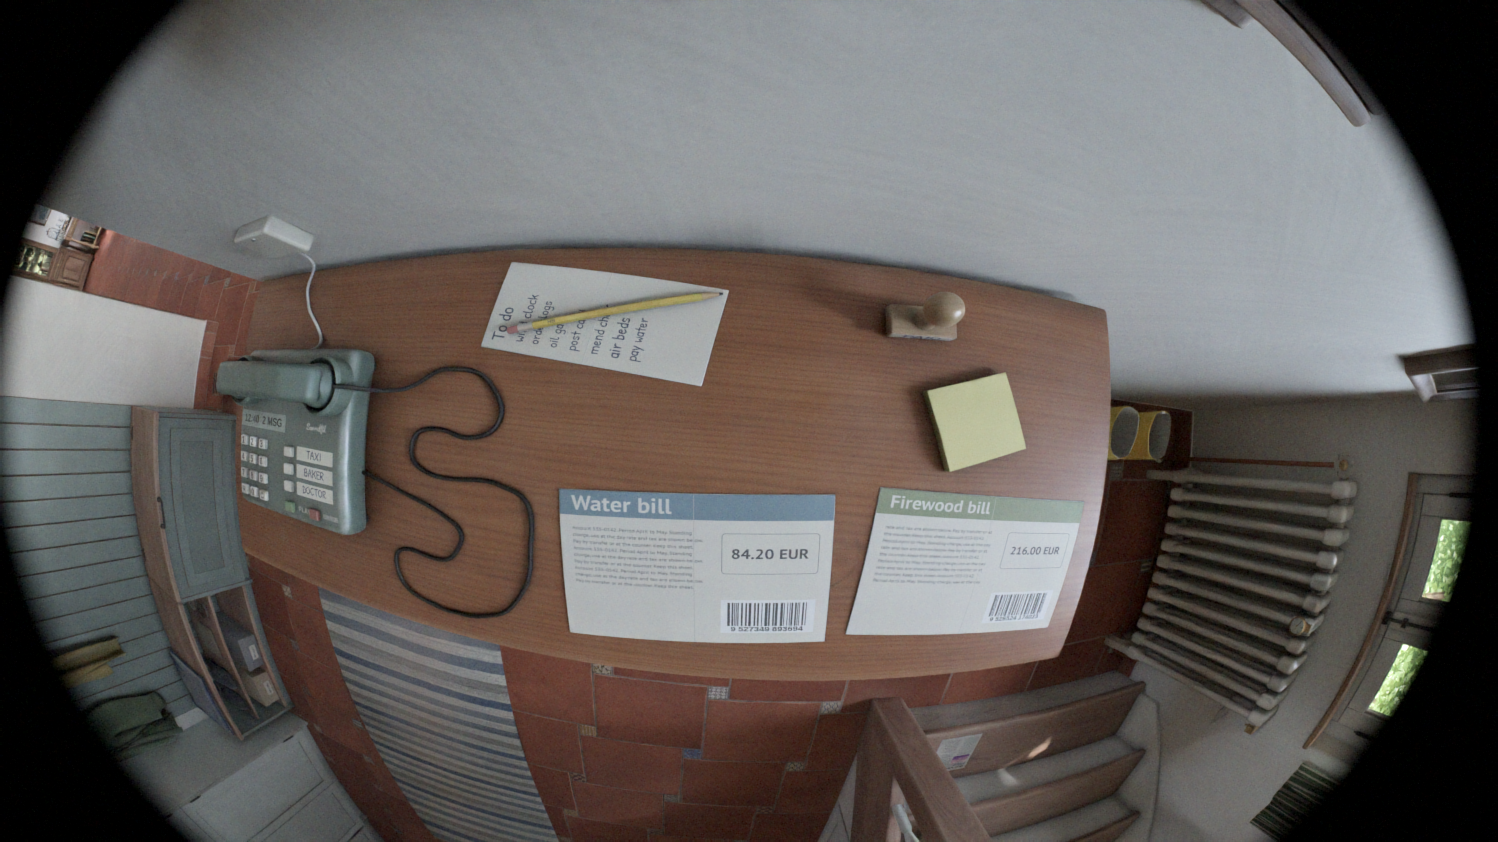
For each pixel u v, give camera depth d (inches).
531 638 13.83
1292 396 21.24
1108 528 43.50
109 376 21.13
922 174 9.18
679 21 4.77
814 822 41.73
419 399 14.18
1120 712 34.93
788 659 13.81
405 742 41.93
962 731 35.25
